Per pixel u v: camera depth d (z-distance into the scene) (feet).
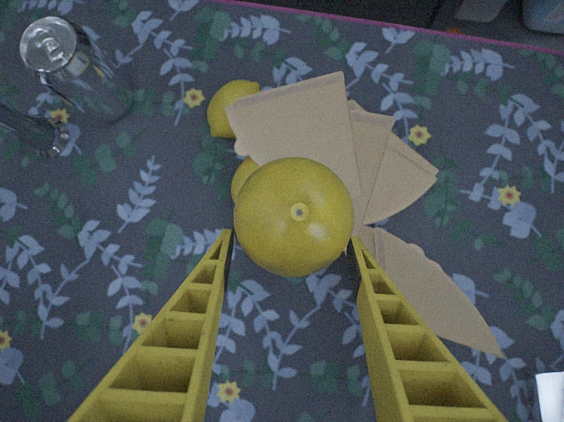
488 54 1.582
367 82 1.588
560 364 1.414
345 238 0.546
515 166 1.517
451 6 2.926
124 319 1.505
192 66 1.631
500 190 1.507
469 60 1.582
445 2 2.896
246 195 0.543
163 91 1.622
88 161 1.596
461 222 1.498
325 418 1.426
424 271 1.389
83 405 0.352
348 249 0.630
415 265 1.396
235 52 1.630
